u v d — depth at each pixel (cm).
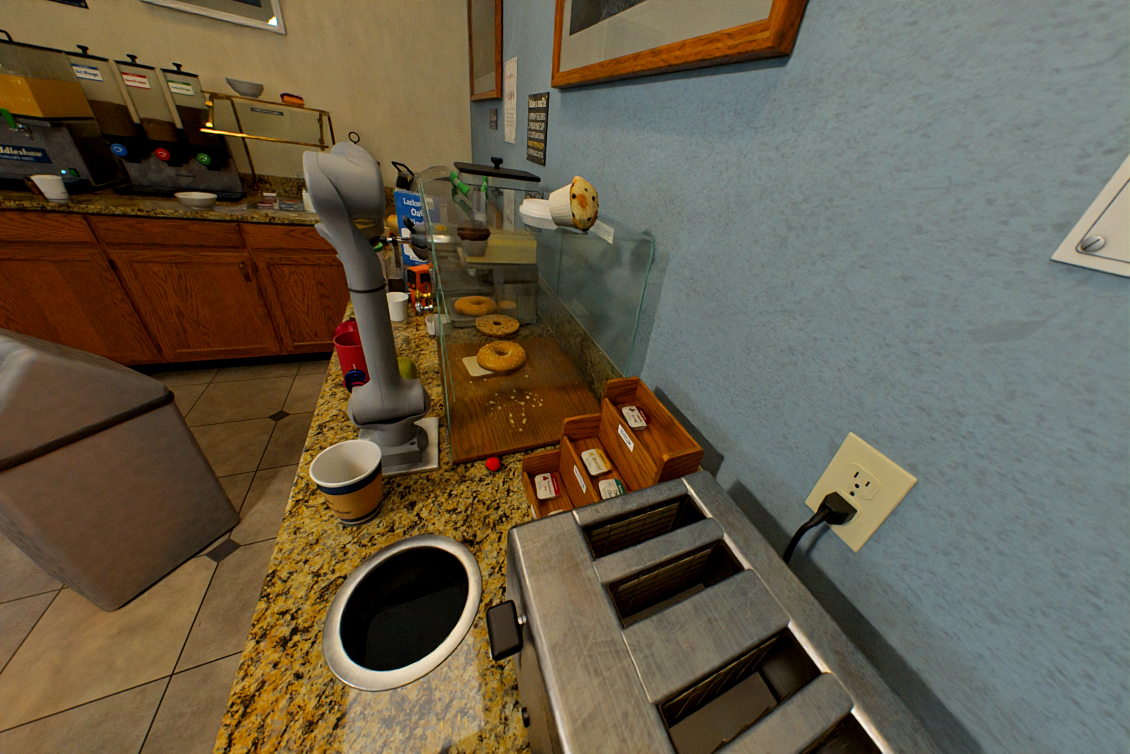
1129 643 24.5
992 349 29.0
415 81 229.9
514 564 33.9
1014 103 26.7
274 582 48.0
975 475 30.7
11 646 104.9
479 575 52.4
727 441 56.9
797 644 31.7
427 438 71.0
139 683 102.5
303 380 221.7
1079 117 24.2
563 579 32.7
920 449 34.1
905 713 28.0
